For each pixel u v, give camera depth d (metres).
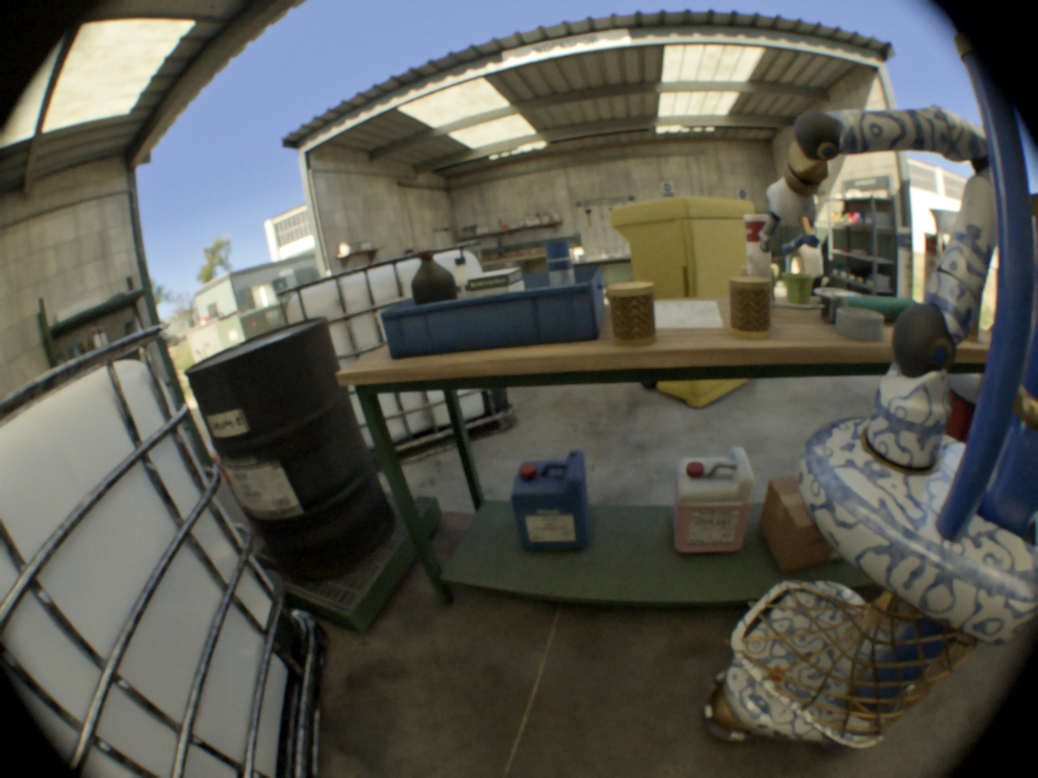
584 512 1.175
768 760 0.516
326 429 1.168
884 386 0.393
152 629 0.421
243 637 0.710
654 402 2.498
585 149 5.675
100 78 0.605
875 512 0.317
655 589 1.016
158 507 0.580
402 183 5.124
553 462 1.218
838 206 3.135
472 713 0.862
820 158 0.330
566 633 1.093
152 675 0.357
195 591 0.608
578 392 2.867
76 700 0.151
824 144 0.305
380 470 2.252
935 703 0.340
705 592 0.954
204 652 0.521
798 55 1.919
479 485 1.562
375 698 0.914
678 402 2.434
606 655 0.986
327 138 3.190
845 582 0.787
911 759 0.251
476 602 1.272
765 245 0.543
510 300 0.776
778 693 0.522
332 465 1.190
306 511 1.139
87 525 0.353
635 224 2.253
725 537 1.041
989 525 0.191
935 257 0.586
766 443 1.800
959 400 0.655
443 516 1.775
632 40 2.117
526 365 0.748
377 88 2.719
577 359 0.712
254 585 0.866
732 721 0.572
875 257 2.337
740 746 0.589
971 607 0.158
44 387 0.287
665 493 1.645
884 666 0.319
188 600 0.570
